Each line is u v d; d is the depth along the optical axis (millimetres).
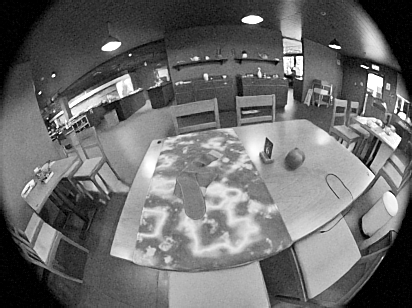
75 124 3564
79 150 2873
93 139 3416
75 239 704
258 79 2785
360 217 465
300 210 282
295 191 343
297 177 388
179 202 390
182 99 3018
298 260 311
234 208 346
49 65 836
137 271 607
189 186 435
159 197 413
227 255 232
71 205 762
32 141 658
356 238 348
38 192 396
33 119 654
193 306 226
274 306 281
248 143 623
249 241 253
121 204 1214
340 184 291
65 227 787
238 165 500
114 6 676
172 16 1583
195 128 1165
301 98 3593
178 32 2411
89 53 1672
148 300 400
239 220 310
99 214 1069
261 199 353
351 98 2697
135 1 774
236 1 1155
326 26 993
